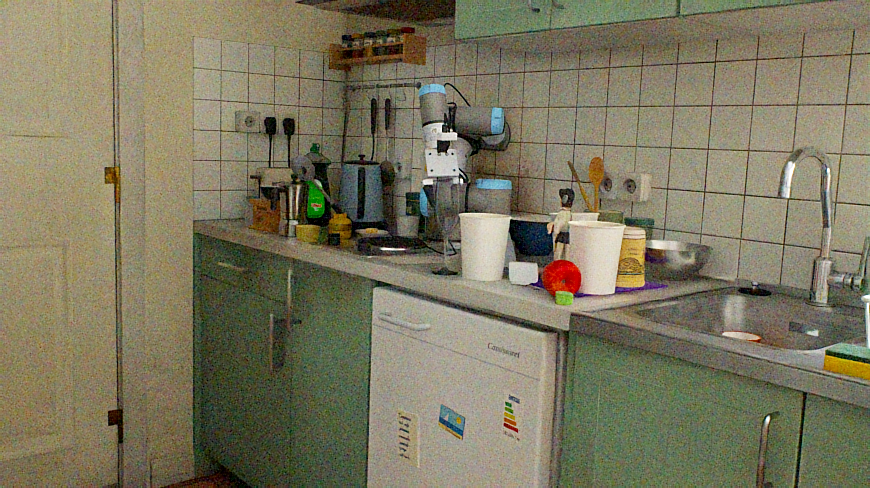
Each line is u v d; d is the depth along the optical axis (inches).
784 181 56.67
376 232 94.38
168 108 100.01
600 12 65.58
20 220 90.56
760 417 46.47
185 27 100.15
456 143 80.27
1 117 87.86
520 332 59.97
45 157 91.46
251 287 94.10
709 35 69.07
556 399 60.35
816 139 65.23
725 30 65.90
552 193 87.18
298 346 86.52
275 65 108.61
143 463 103.09
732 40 70.31
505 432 61.76
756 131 69.09
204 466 108.60
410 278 69.65
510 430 61.33
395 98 107.45
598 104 81.80
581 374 56.59
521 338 59.92
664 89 75.81
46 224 92.42
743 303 65.70
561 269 59.12
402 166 105.06
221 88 103.94
